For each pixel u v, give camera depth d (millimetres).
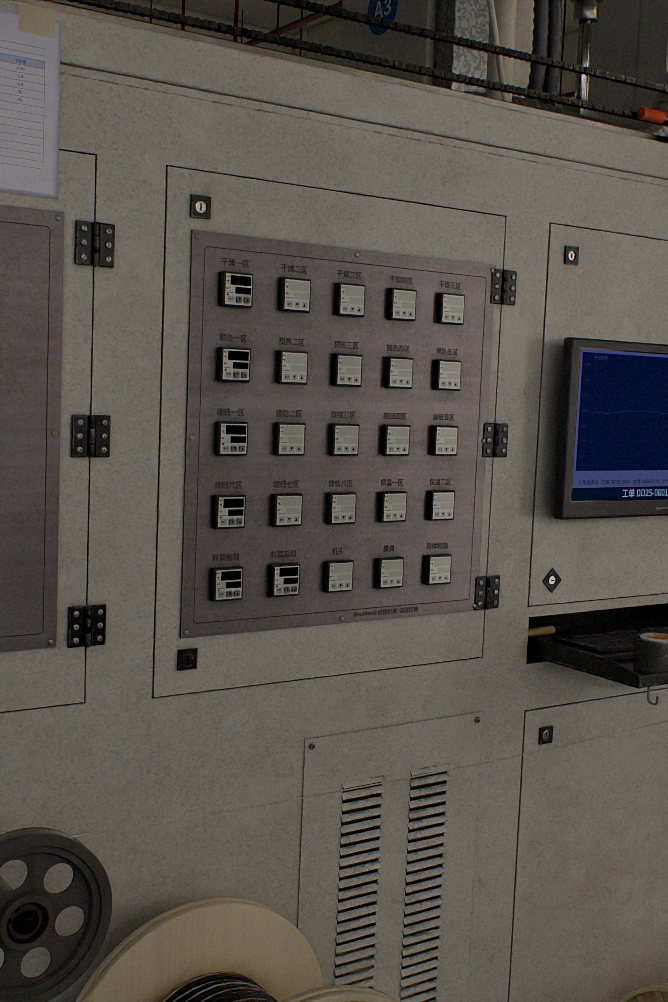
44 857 1327
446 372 1888
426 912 1998
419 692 1943
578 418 2000
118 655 1637
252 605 1744
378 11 4841
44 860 1328
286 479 1754
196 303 1643
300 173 1718
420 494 1897
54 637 1579
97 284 1565
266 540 1746
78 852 1339
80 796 1627
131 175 1576
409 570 1901
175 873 1723
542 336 2012
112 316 1581
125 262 1584
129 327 1596
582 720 2162
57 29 1500
